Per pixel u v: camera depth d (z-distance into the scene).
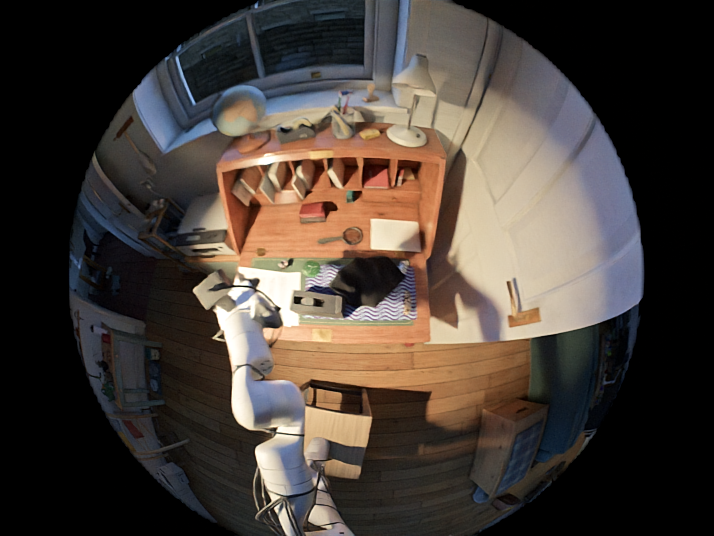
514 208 0.482
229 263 0.977
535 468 0.721
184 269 1.500
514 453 0.635
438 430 1.143
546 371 0.930
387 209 0.888
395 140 0.583
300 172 0.721
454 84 0.445
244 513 0.651
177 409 1.100
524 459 0.586
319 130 0.624
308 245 0.827
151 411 1.008
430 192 0.718
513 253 0.520
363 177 0.841
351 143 0.590
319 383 1.293
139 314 1.400
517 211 0.470
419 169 0.830
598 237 0.184
